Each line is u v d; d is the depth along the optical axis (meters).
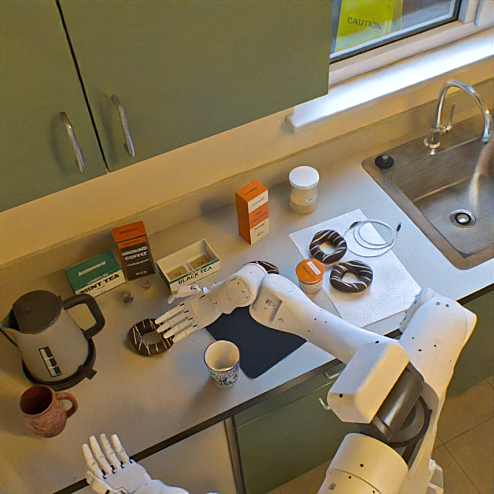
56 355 1.494
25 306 1.439
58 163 1.180
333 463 0.933
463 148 2.069
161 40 1.102
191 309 1.538
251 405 1.548
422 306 1.102
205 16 1.108
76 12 1.001
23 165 1.149
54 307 1.459
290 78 1.291
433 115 2.098
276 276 1.449
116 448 1.282
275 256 1.802
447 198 2.122
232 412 1.528
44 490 1.413
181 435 1.490
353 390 0.906
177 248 1.842
